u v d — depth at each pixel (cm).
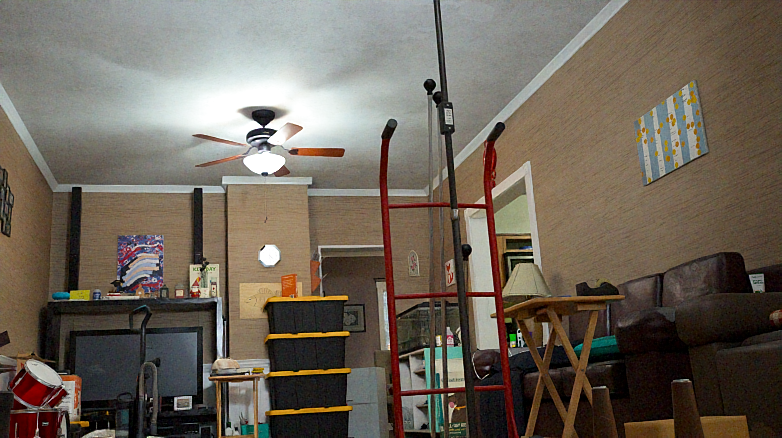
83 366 732.6
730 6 392.0
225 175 798.1
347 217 870.9
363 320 1197.8
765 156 368.0
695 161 419.3
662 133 445.5
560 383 362.3
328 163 780.6
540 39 541.3
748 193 379.3
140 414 492.8
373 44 533.1
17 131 629.9
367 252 1223.8
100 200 804.1
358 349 1186.0
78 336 738.0
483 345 729.6
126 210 807.7
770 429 219.2
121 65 540.7
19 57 519.9
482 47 547.9
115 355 741.7
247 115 643.9
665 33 445.9
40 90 572.2
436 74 587.6
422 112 661.4
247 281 783.7
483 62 572.0
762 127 370.0
